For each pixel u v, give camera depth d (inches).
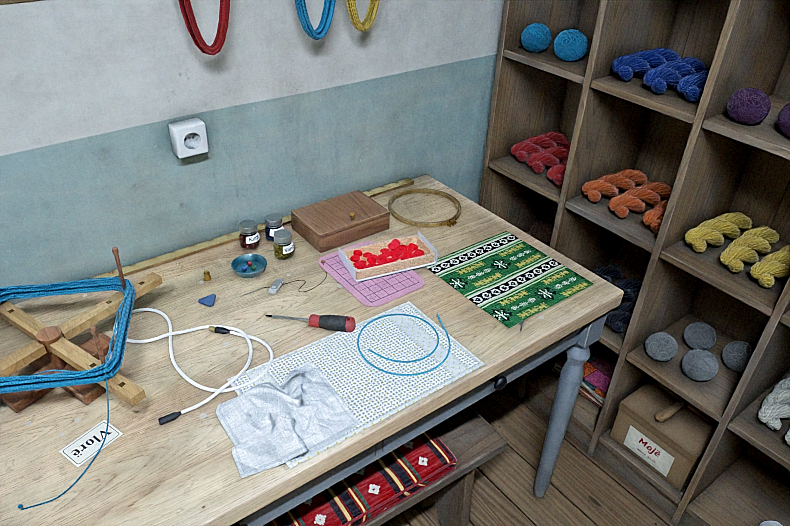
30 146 49.32
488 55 75.28
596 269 82.54
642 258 81.87
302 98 62.46
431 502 72.29
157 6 50.16
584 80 64.84
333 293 57.45
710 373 66.77
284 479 40.74
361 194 68.87
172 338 51.60
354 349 51.15
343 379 48.27
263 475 40.91
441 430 63.75
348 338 52.24
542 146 81.27
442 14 68.10
